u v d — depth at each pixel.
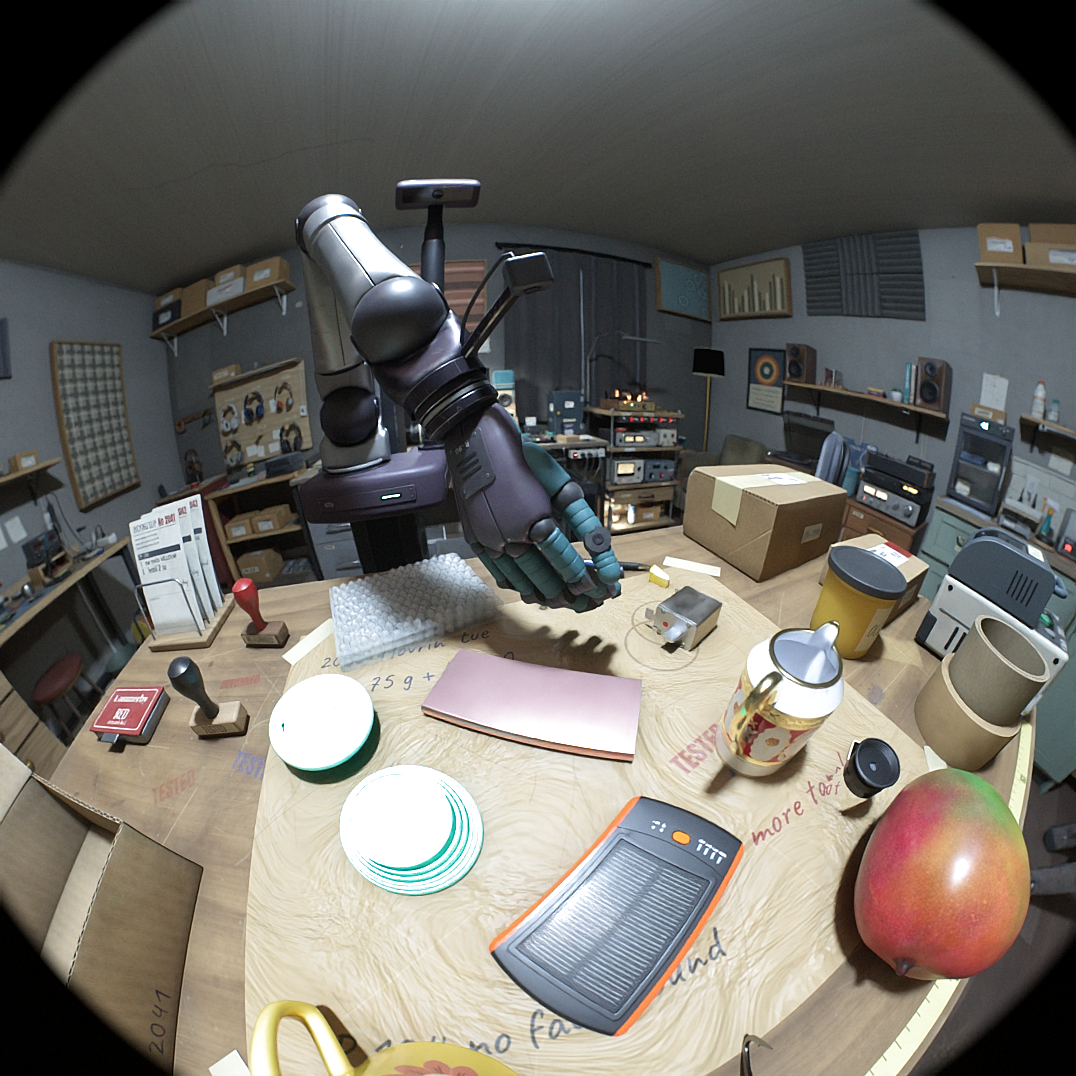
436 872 0.105
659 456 2.495
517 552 0.219
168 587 0.219
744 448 2.304
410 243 1.600
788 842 0.106
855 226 0.834
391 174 0.891
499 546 0.222
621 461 2.218
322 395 0.468
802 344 1.575
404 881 0.097
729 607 0.329
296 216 0.947
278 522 1.787
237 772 0.130
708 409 2.896
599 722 0.205
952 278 0.510
